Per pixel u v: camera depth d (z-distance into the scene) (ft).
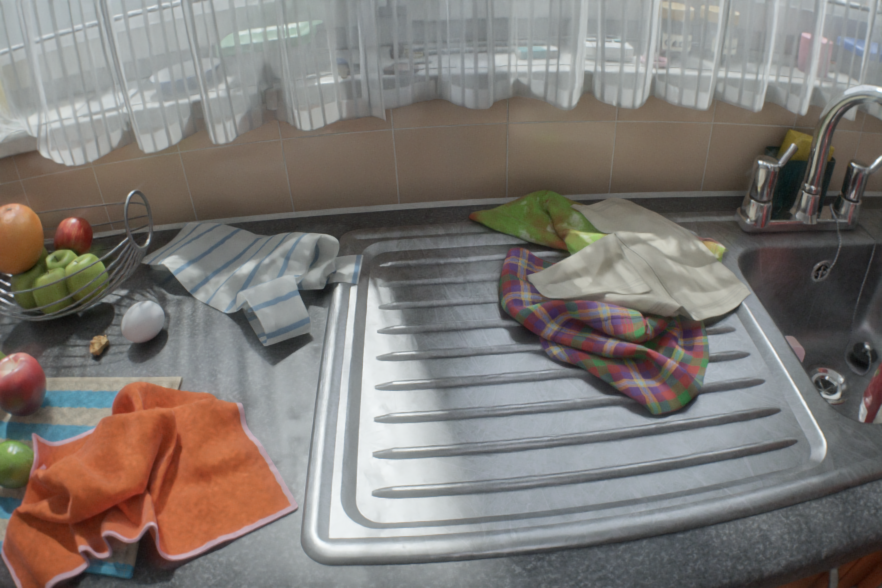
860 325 2.710
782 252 2.458
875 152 2.703
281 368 1.955
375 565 1.375
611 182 2.773
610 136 2.629
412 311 2.216
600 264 2.238
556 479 1.582
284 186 2.681
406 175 2.694
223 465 1.588
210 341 2.071
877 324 2.656
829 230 2.539
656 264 2.214
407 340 2.090
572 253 2.354
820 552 1.272
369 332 2.129
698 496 1.473
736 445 1.636
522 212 2.606
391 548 1.394
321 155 2.604
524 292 2.142
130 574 1.293
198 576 1.323
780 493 1.427
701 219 2.618
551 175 2.736
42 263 2.258
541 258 2.462
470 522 1.471
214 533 1.418
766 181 2.371
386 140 2.585
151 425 1.538
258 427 1.747
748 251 2.423
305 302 2.240
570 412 1.796
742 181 2.797
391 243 2.547
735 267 2.316
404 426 1.778
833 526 1.326
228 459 1.602
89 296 2.118
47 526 1.340
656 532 1.395
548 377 1.910
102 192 2.602
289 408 1.811
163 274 2.429
